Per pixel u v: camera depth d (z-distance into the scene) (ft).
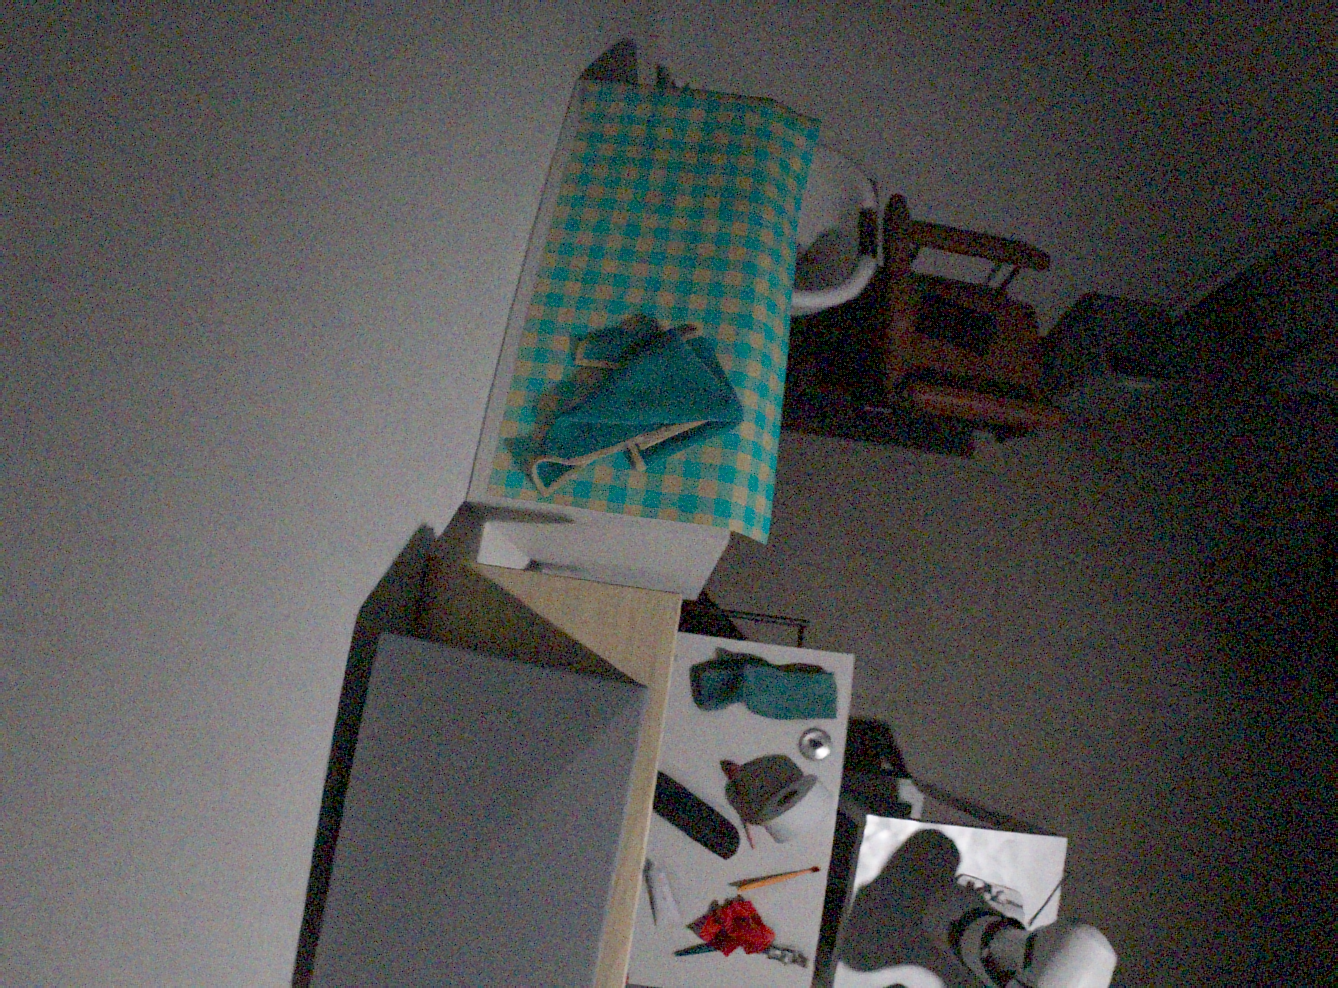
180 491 0.824
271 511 1.059
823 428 7.799
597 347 2.218
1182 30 3.896
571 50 2.449
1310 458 7.767
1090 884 6.405
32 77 0.532
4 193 0.524
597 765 1.322
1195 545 7.446
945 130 5.224
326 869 1.354
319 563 1.246
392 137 1.241
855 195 5.214
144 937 0.798
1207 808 6.592
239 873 1.018
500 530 2.516
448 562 1.833
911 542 7.478
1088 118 4.730
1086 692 6.989
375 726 1.338
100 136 0.604
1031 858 3.845
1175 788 6.662
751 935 3.604
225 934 0.981
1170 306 6.787
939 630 7.209
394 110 1.223
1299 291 7.592
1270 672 7.003
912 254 6.534
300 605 1.188
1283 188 4.928
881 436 7.775
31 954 0.639
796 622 4.636
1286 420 7.926
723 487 2.110
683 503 2.097
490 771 1.316
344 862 1.258
